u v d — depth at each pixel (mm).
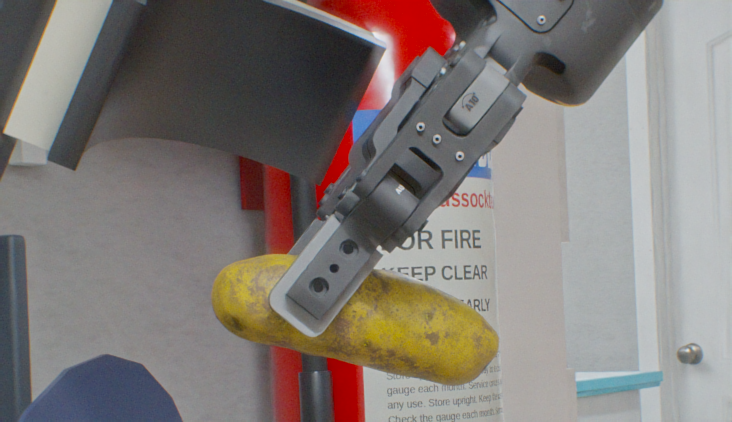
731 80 4963
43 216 974
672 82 5068
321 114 674
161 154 1057
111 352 1014
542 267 1640
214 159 1098
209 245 1091
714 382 5005
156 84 625
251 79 657
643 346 5032
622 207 5081
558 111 1682
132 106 619
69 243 990
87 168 1005
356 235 562
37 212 971
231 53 646
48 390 638
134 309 1032
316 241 567
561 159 1683
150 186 1048
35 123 570
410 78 580
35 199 970
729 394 4979
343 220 567
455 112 539
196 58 635
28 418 631
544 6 570
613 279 5102
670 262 5065
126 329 1025
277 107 668
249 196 1118
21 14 676
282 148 677
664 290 5047
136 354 1032
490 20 571
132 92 613
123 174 1029
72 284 991
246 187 1116
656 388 5010
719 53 4990
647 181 5017
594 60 584
